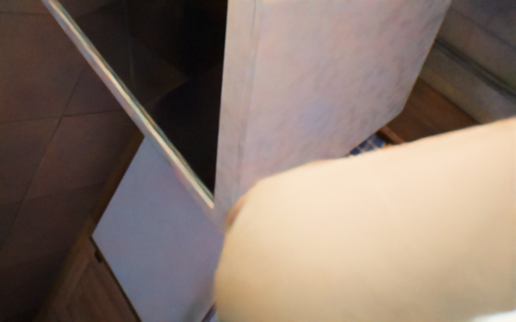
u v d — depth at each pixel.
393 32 0.681
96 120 1.911
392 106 0.869
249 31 0.492
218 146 0.665
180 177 0.847
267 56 0.514
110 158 2.109
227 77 0.568
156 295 1.876
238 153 0.625
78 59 1.673
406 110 1.535
